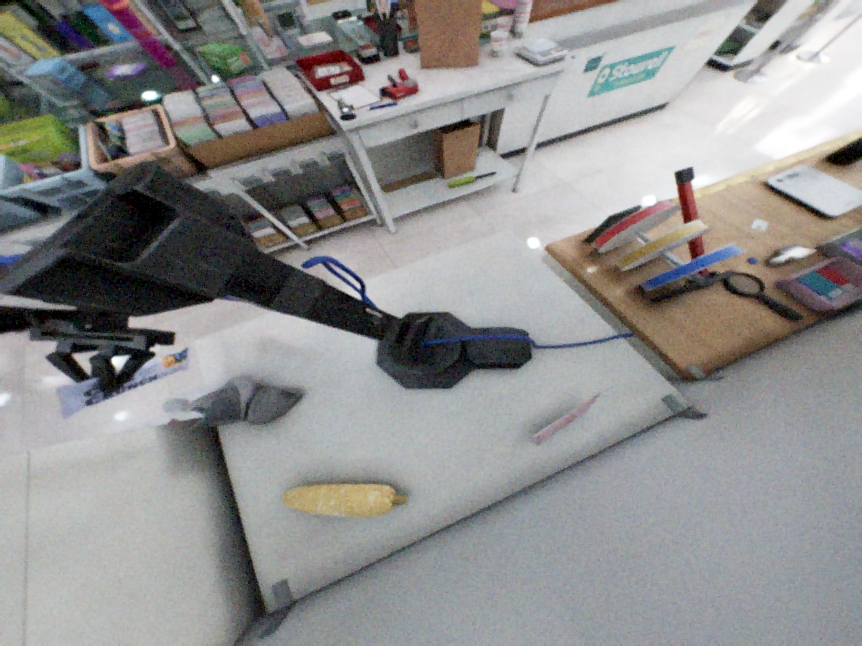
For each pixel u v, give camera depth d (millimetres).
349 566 367
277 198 1686
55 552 251
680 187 527
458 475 407
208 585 334
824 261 610
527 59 1095
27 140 883
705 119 2141
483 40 1180
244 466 425
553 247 679
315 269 1678
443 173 1740
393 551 372
